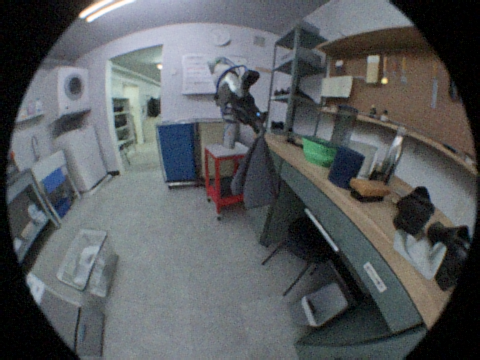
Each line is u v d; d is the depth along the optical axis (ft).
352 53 1.433
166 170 4.635
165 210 4.164
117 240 2.689
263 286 2.415
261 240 2.995
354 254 0.713
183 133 4.068
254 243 3.462
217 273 2.619
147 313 1.454
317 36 1.760
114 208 3.717
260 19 2.671
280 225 2.809
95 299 1.099
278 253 3.204
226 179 4.289
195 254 2.971
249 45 3.986
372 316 0.588
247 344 1.307
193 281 2.356
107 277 1.588
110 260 1.929
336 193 0.947
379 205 0.772
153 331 1.178
